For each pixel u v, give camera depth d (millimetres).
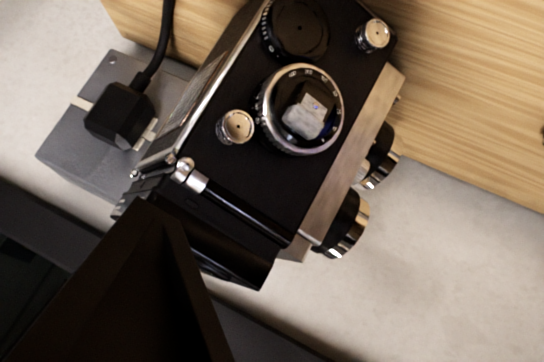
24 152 433
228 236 211
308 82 203
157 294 88
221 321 356
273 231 219
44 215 397
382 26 236
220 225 210
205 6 327
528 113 264
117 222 89
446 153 342
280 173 221
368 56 244
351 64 239
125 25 413
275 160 220
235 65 215
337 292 367
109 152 369
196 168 205
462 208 379
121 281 84
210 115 209
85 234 389
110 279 75
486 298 356
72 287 69
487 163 327
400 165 396
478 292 358
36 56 466
